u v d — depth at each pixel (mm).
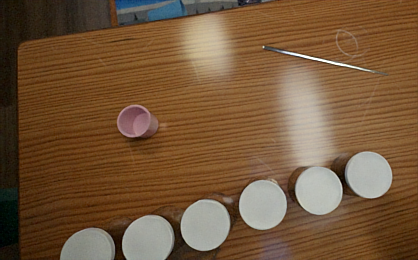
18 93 465
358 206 449
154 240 348
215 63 488
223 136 463
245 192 364
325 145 466
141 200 438
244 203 362
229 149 459
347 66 492
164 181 445
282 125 470
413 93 490
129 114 438
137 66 481
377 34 510
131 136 413
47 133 453
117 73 478
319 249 434
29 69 473
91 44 486
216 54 491
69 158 447
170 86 476
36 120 457
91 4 1289
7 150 1146
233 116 470
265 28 504
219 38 497
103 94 469
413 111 483
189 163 452
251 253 429
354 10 518
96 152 450
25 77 470
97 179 442
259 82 484
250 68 488
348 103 482
